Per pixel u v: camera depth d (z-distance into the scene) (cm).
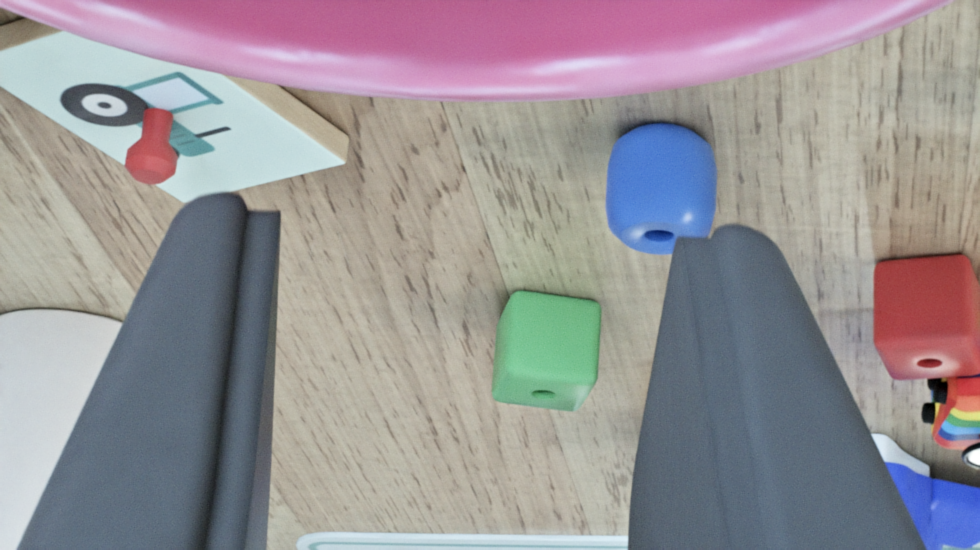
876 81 48.2
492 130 51.8
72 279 61.9
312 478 76.3
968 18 45.4
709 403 5.8
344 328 63.6
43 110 50.8
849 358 62.8
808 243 56.0
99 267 60.9
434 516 79.2
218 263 6.1
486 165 53.4
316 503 78.9
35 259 60.8
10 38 48.3
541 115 50.9
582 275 58.9
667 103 49.9
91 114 50.8
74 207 57.4
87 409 5.6
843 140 50.8
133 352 5.7
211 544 5.3
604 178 53.6
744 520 5.5
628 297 60.0
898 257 56.4
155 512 5.3
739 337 6.0
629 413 68.2
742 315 6.1
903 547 5.4
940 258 55.8
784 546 5.4
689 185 49.8
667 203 49.6
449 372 66.1
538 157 52.8
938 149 50.8
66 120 51.1
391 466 74.5
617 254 57.5
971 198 53.0
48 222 58.4
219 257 6.1
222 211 6.3
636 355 63.8
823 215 54.5
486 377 66.3
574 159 52.8
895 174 52.2
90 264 60.8
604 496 75.7
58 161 55.0
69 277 61.7
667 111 50.2
